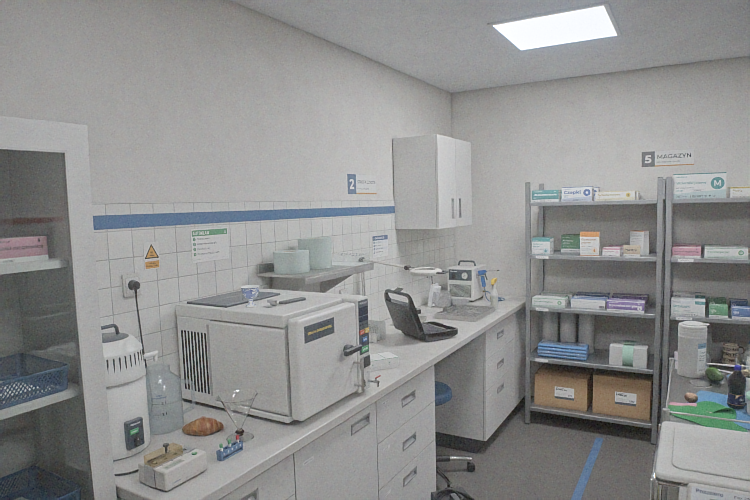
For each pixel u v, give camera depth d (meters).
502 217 4.457
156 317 2.092
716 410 1.986
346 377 2.091
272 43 2.644
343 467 2.084
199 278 2.275
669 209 3.446
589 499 2.982
